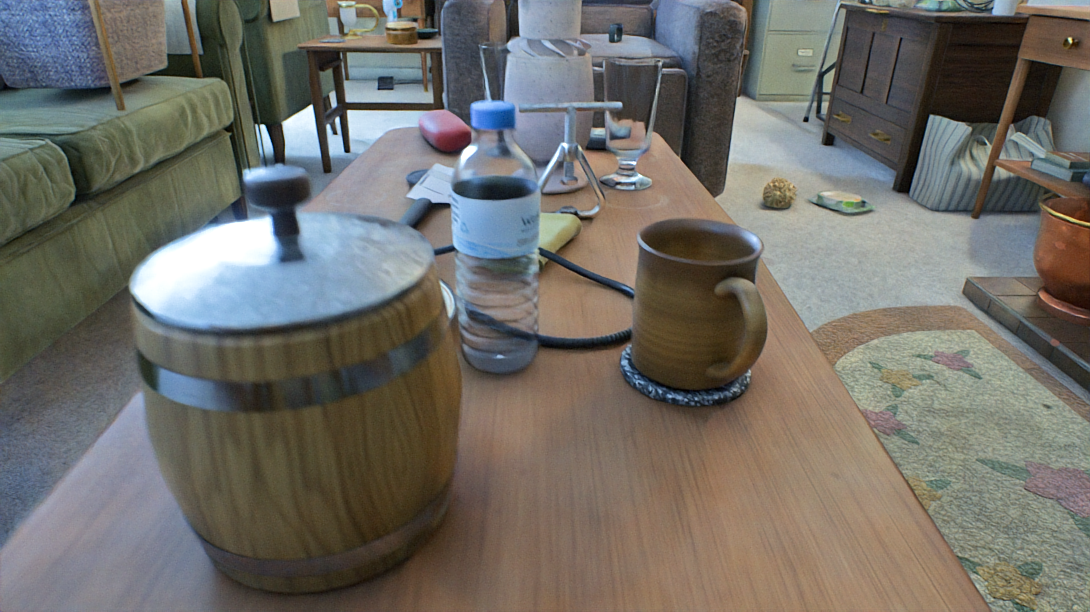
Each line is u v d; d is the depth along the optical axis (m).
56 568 0.316
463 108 1.927
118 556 0.323
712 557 0.327
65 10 1.140
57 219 1.092
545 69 0.770
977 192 2.119
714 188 2.051
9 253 0.985
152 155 1.283
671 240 0.469
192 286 0.257
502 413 0.430
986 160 2.147
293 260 0.267
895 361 1.311
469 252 0.426
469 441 0.404
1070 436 1.107
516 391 0.452
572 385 0.459
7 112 1.162
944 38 2.107
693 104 1.950
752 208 2.161
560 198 0.825
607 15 2.433
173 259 0.279
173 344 0.249
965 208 2.163
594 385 0.460
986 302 1.522
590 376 0.470
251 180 0.270
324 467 0.266
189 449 0.264
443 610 0.299
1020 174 1.900
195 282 0.259
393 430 0.279
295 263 0.266
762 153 2.799
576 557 0.326
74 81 1.203
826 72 3.227
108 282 1.210
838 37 3.728
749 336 0.389
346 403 0.262
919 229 2.007
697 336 0.422
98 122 1.156
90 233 1.160
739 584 0.313
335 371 0.256
